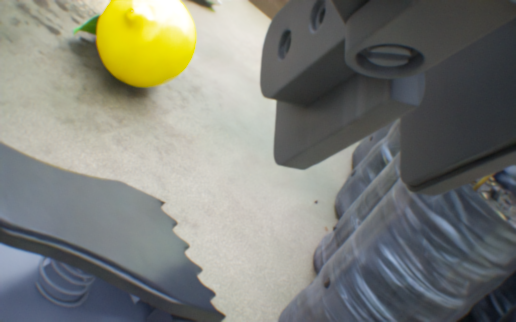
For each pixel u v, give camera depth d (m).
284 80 0.128
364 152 0.596
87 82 0.480
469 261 0.329
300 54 0.124
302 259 0.472
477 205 0.320
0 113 0.410
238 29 0.689
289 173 0.540
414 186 0.154
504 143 0.127
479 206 0.319
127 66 0.463
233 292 0.414
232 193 0.480
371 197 0.441
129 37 0.451
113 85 0.495
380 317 0.352
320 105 0.130
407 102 0.110
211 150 0.502
